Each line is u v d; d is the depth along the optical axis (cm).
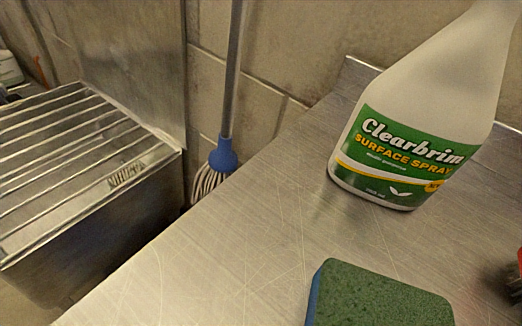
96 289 20.1
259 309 20.8
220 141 59.2
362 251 25.5
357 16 37.9
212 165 62.5
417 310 19.3
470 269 25.9
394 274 24.4
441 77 20.3
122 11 66.1
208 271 22.2
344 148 27.6
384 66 39.2
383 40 37.6
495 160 35.6
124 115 92.7
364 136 25.2
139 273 21.3
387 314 18.8
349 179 28.8
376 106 23.3
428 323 18.8
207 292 21.1
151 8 59.5
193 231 24.3
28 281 60.7
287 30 45.1
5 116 84.1
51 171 69.8
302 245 25.0
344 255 24.9
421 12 33.6
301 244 25.0
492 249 27.9
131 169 98.6
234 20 41.9
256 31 48.7
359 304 19.0
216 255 23.2
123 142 105.8
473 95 20.2
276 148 33.2
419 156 23.9
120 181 97.4
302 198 28.7
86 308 19.2
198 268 22.2
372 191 28.3
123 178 97.8
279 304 21.3
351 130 26.2
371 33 38.0
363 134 25.2
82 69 100.0
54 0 85.8
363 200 29.7
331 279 19.9
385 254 25.6
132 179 71.6
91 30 79.2
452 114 21.1
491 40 18.0
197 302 20.5
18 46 128.7
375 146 25.1
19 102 84.7
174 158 80.1
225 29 52.5
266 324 20.2
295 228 26.1
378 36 37.7
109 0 66.9
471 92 20.1
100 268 79.7
